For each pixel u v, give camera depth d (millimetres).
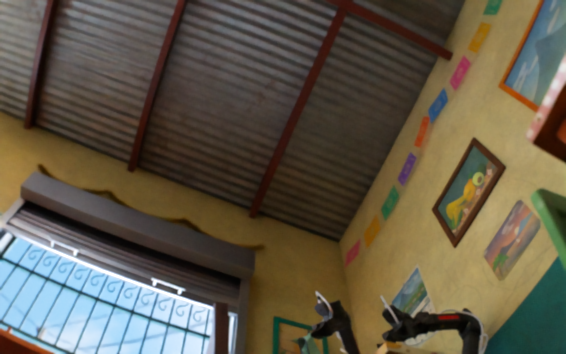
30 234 2004
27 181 2204
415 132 2746
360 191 3224
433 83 2696
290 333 2334
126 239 2406
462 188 2001
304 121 3005
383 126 2986
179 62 2828
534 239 1399
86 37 2722
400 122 2968
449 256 1922
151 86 2786
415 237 2303
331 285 2894
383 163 3109
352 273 2961
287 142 2953
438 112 2453
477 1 2364
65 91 2918
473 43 2248
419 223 2314
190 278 2317
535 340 1203
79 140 3091
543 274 1290
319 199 3284
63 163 2800
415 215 2390
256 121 3006
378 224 2790
